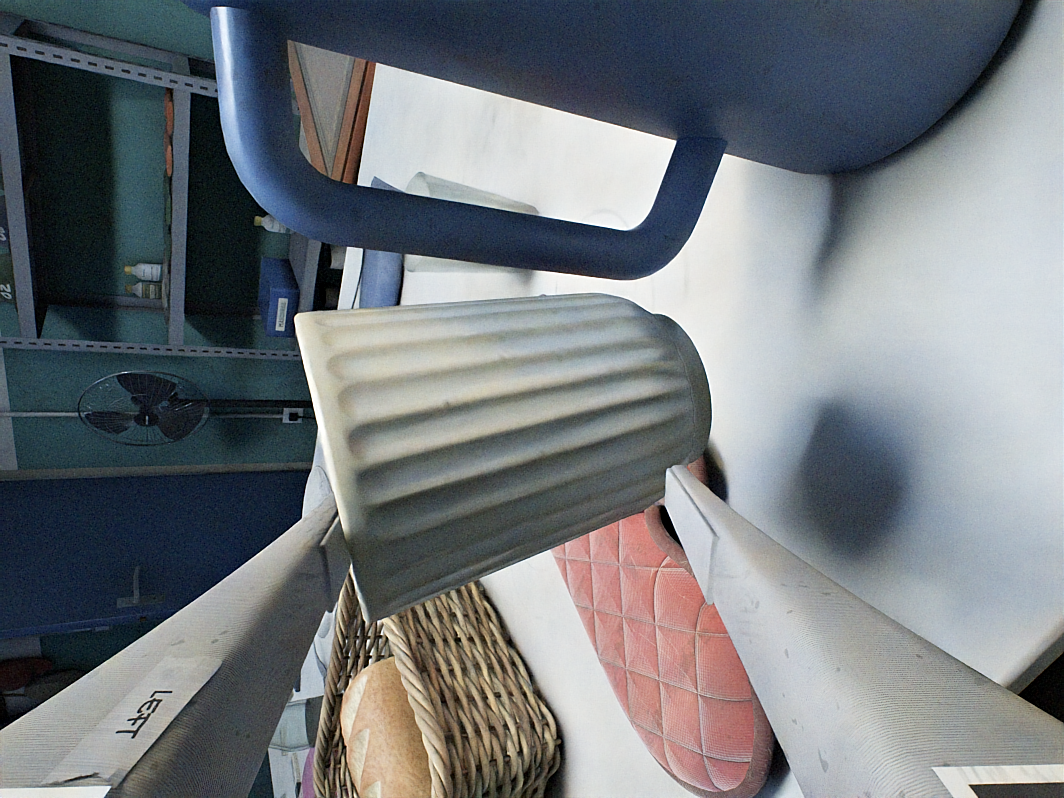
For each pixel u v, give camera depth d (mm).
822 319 250
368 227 166
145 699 78
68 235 2292
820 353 251
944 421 212
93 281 2406
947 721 73
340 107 944
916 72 189
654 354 157
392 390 134
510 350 147
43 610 2296
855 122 201
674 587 285
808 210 256
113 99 2122
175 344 2306
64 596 2362
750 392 280
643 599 298
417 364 139
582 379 148
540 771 396
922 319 218
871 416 233
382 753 443
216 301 2621
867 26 173
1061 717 447
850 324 240
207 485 3011
